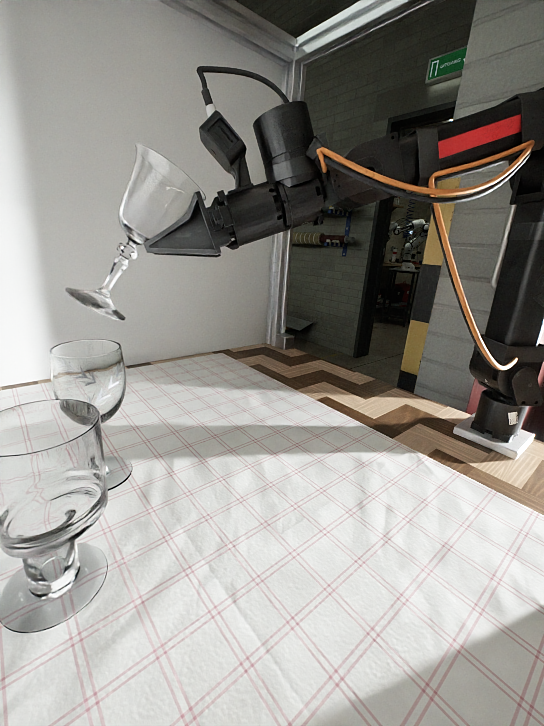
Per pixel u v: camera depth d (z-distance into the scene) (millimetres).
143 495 360
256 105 746
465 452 484
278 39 703
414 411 602
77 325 640
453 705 207
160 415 526
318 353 3462
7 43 479
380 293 6255
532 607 270
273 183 365
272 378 706
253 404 584
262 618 248
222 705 200
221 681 211
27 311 583
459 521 354
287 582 277
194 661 220
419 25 2481
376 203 2952
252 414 549
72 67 531
